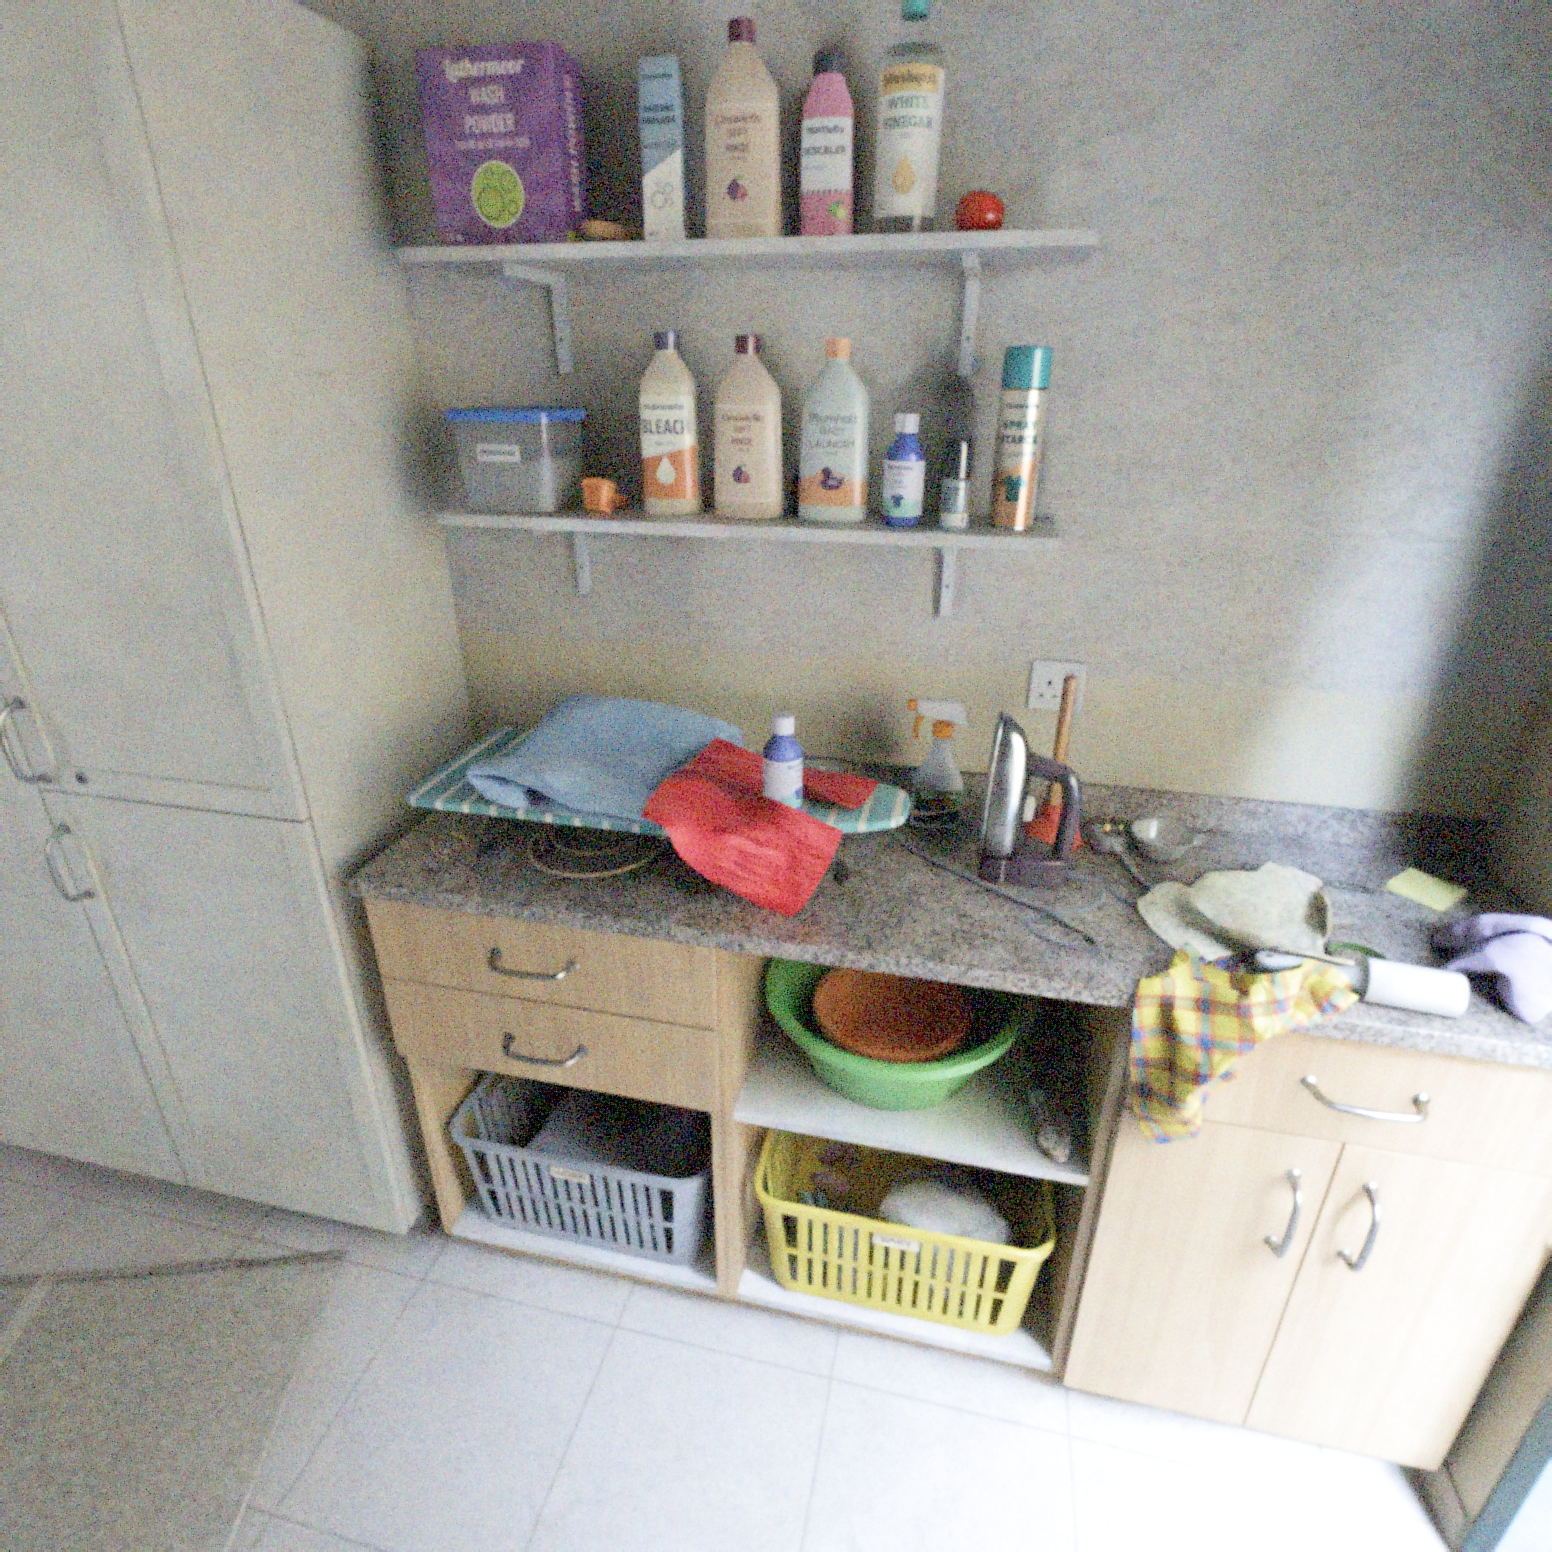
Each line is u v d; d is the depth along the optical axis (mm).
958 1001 1522
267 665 1252
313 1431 1478
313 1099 1626
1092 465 1334
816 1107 1428
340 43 1270
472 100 1204
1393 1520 1367
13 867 1557
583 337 1429
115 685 1333
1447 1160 1138
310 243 1252
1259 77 1114
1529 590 1269
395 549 1495
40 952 1637
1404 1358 1281
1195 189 1174
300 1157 1708
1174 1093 1110
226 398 1141
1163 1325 1363
